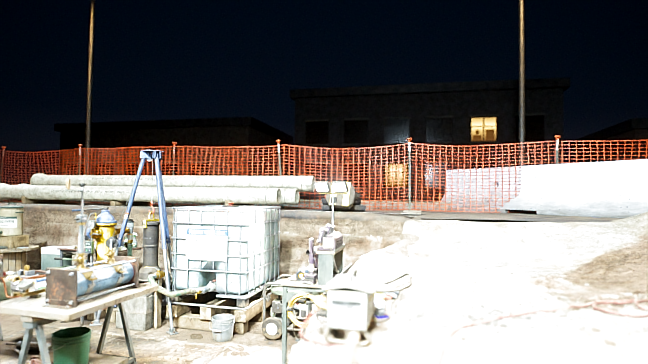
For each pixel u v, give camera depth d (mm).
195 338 4508
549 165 6625
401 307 2054
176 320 4856
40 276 3398
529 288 2607
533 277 2794
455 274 3030
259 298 5199
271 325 4487
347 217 6200
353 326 1959
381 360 1829
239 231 4691
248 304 4728
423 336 1769
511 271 2978
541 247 4031
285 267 6234
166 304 5005
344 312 1970
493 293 2442
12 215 6318
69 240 7279
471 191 7801
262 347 4276
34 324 2490
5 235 6270
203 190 7125
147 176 7994
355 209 6642
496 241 4170
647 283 2671
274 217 5575
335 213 6268
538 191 6722
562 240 4080
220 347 4242
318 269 3335
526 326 1811
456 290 2462
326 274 3319
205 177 7682
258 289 5028
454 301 2225
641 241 3718
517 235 4235
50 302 2577
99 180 8183
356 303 1958
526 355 1669
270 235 5363
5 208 6288
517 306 2235
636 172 5601
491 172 7496
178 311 4826
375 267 3411
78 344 2825
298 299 3324
